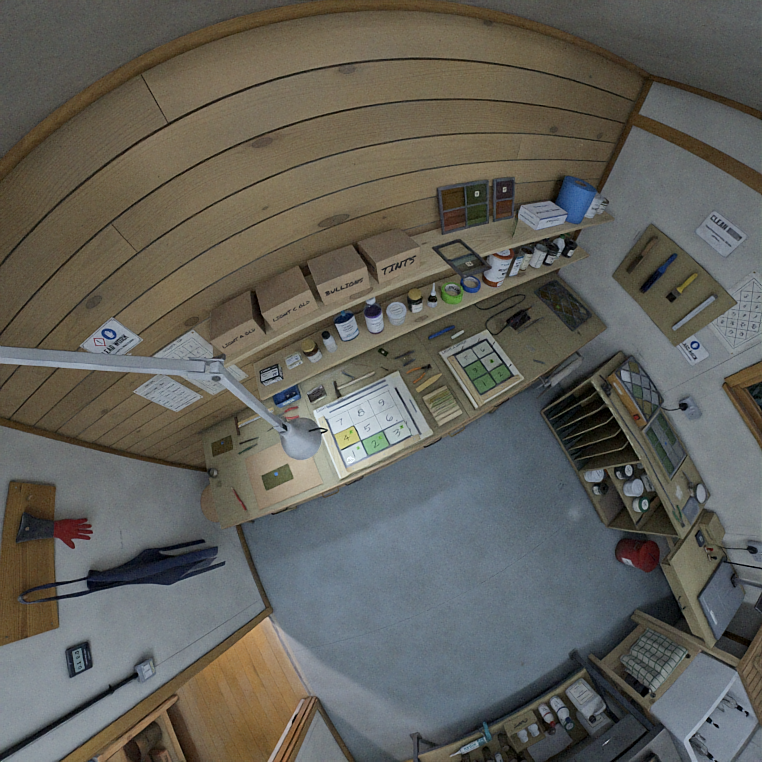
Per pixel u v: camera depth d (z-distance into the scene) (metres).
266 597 1.508
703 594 0.540
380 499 1.868
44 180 0.186
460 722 0.867
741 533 0.532
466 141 0.584
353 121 0.446
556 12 0.178
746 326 0.479
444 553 1.618
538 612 1.253
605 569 1.285
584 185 0.754
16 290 0.264
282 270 0.764
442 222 0.821
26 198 0.180
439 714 0.929
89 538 0.568
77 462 0.704
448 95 0.437
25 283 0.274
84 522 0.583
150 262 0.488
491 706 0.906
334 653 1.272
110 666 0.337
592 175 0.849
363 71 0.339
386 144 0.532
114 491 0.856
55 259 0.301
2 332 0.284
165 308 0.626
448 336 1.424
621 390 1.134
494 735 0.680
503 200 0.826
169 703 0.827
